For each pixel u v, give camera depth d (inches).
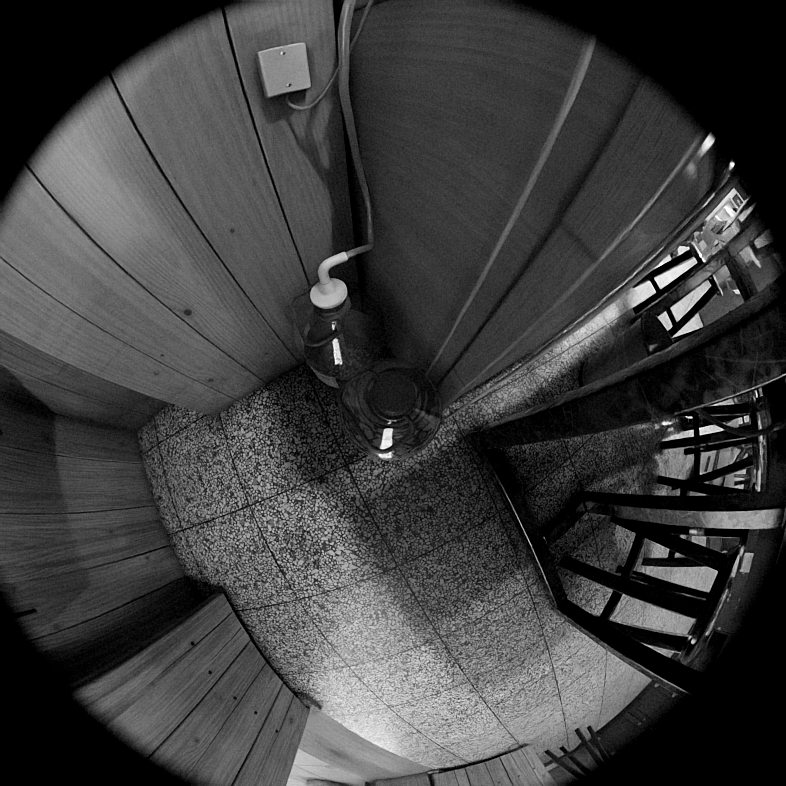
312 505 22.05
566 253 3.58
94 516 11.00
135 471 20.26
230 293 12.23
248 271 11.64
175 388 15.97
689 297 35.02
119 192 2.99
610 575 12.65
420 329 14.10
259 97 3.12
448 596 19.65
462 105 2.67
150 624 9.51
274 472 22.75
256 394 24.63
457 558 20.72
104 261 4.77
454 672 16.49
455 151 4.20
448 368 13.37
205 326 13.12
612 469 22.36
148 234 5.69
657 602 5.77
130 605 9.00
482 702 14.03
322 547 21.04
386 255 12.46
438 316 11.30
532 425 12.41
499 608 18.92
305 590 19.78
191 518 21.14
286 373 25.17
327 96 4.19
